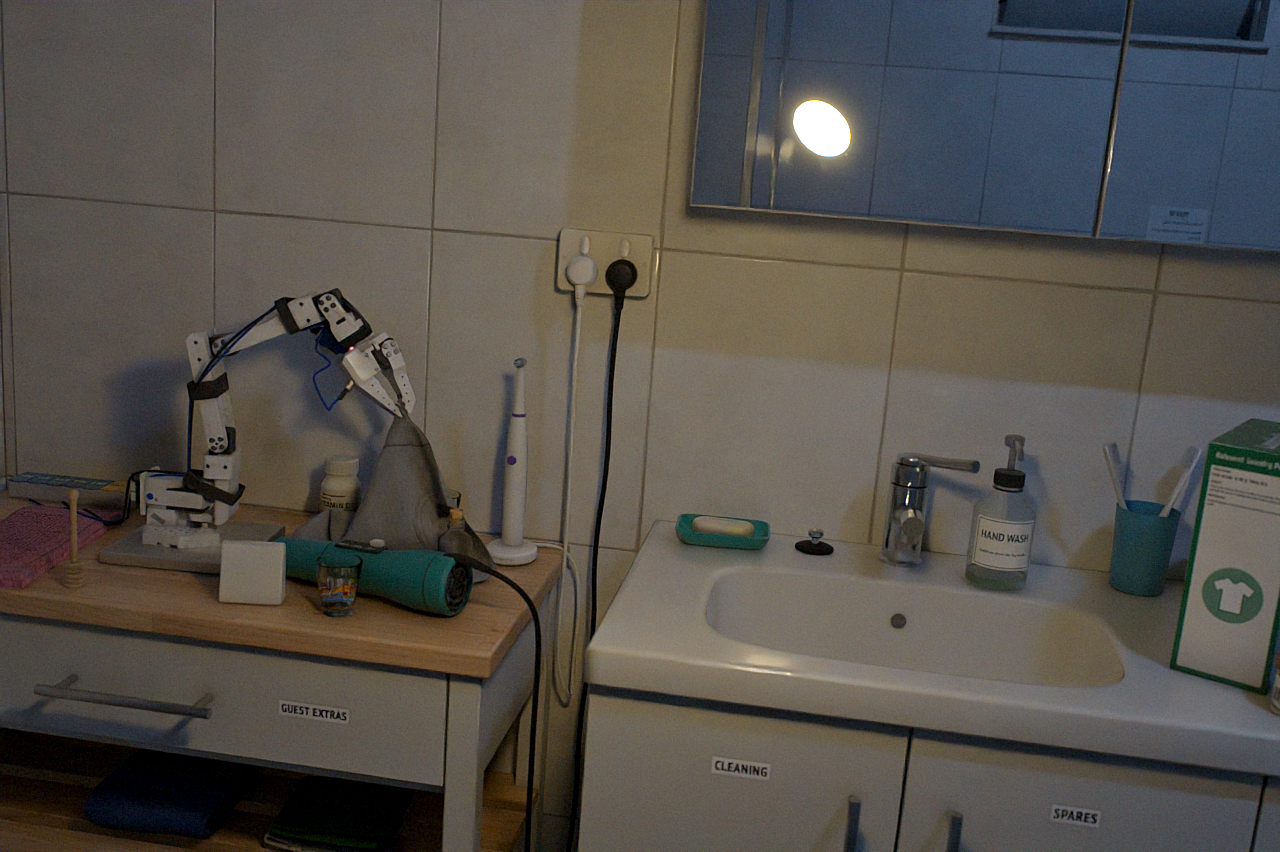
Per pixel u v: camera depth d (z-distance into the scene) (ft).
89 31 5.377
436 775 4.410
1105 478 5.088
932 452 5.176
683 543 5.086
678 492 5.380
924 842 3.956
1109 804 3.837
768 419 5.256
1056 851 3.894
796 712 3.935
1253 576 3.946
